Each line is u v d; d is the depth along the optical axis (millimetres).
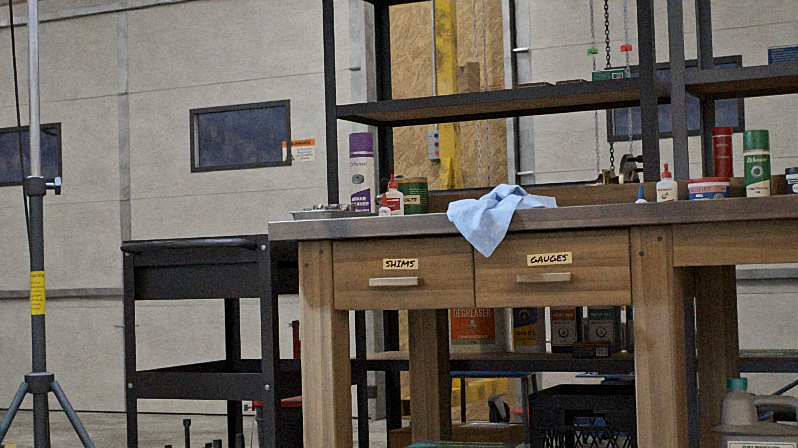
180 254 3357
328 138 3841
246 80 7007
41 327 2978
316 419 3008
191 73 7156
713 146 3439
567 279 2711
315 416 3010
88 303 7425
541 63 6273
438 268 2887
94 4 7460
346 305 2985
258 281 3291
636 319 2687
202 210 7102
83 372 7429
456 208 2849
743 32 5858
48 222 7567
